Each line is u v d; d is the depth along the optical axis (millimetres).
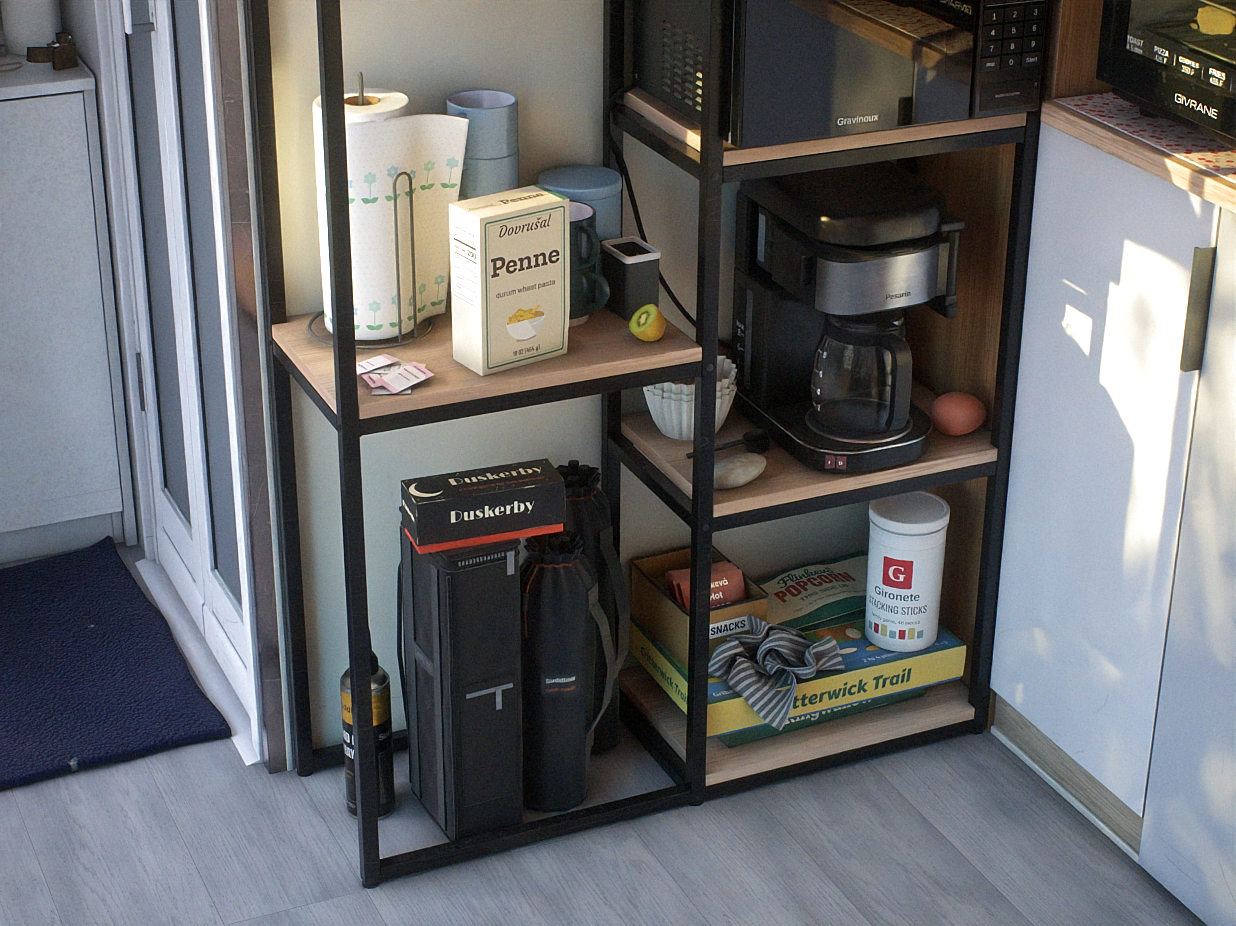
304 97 2715
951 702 3176
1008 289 2901
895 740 3123
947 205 3046
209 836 2945
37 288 3445
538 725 2939
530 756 2963
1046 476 2928
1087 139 2693
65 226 3425
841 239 2768
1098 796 2970
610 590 3033
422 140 2646
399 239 2673
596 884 2857
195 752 3128
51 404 3530
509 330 2643
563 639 2885
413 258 2679
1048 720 3025
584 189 2800
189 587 3405
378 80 2746
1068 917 2800
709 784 3013
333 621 3026
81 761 3072
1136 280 2676
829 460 2897
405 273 2700
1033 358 2908
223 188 2742
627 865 2895
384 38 2728
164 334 3328
